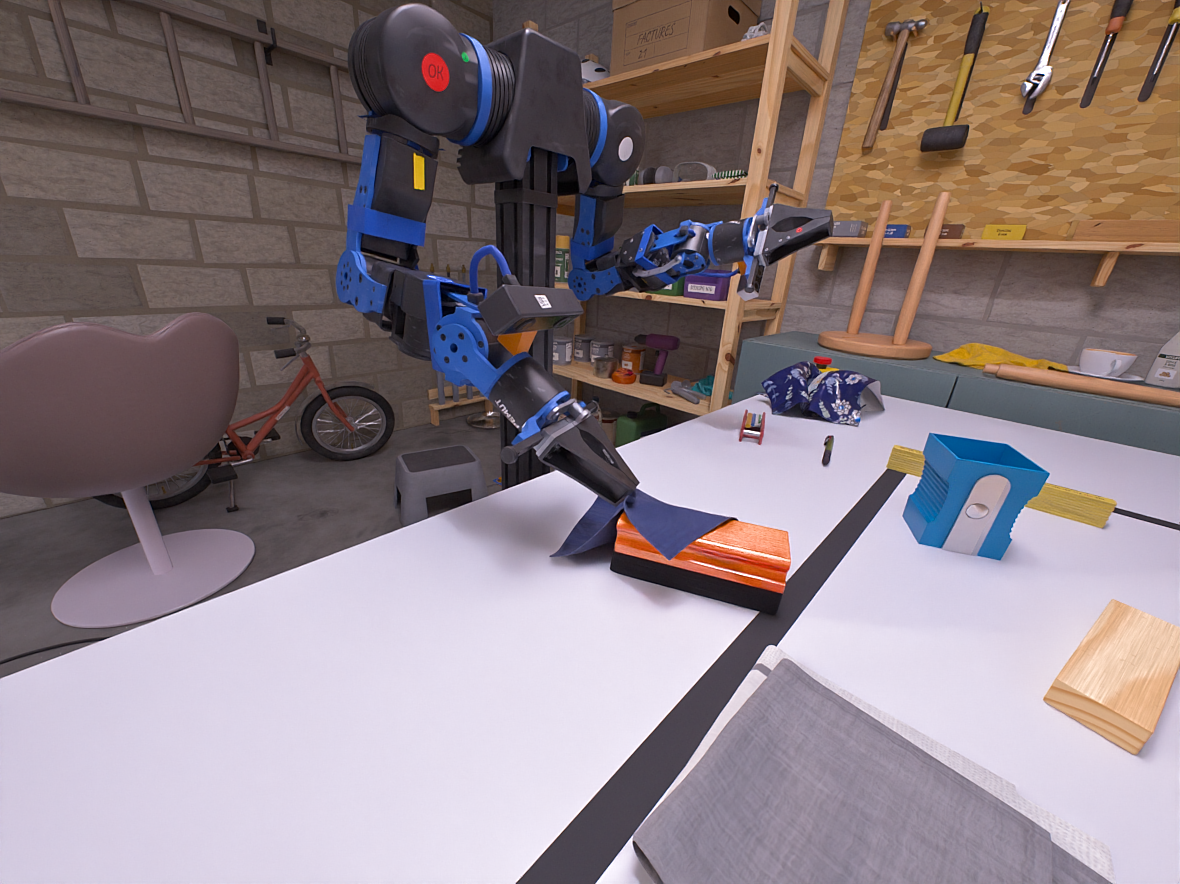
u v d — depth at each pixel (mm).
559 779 244
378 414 2568
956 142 1224
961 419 947
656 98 1676
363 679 294
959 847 217
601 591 386
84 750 243
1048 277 1239
